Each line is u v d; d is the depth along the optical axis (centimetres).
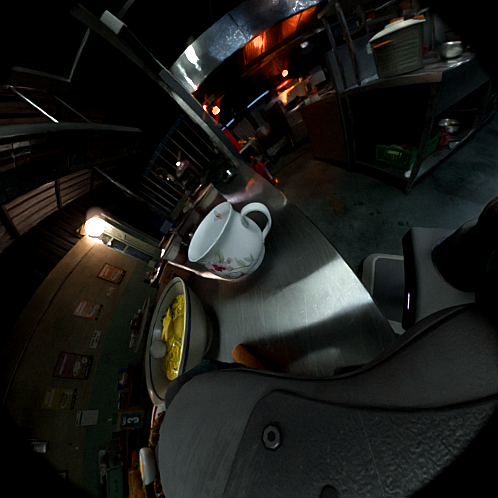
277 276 13.5
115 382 78.1
